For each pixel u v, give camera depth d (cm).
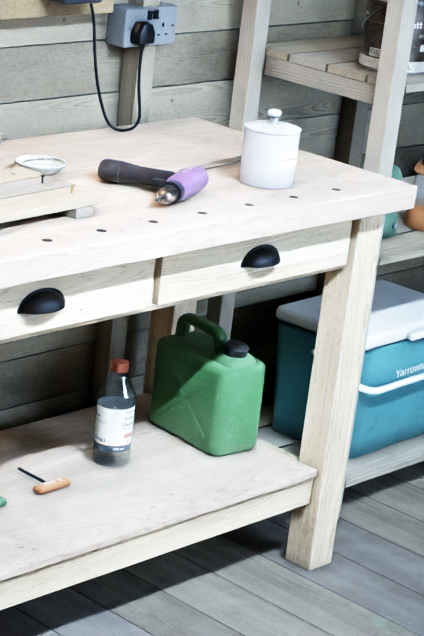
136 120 392.6
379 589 386.2
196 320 388.6
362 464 424.1
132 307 326.5
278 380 433.3
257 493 371.5
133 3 384.8
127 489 365.4
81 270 306.3
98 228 315.5
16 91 372.9
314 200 346.4
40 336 401.1
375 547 405.2
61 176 345.6
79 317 317.9
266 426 440.5
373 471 420.9
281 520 413.8
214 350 385.0
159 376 393.1
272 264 345.4
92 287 317.6
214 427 381.8
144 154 367.6
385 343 418.2
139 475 372.3
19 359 399.0
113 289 321.5
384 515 421.6
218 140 384.8
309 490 385.3
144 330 424.1
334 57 403.0
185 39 401.7
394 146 385.1
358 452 426.8
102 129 384.4
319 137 444.9
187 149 374.9
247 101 407.4
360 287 370.0
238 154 374.9
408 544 408.2
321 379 378.1
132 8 380.2
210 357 382.9
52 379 408.2
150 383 414.9
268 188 350.8
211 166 361.7
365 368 416.4
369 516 420.3
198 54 406.1
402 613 377.0
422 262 492.6
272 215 336.1
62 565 338.4
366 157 386.1
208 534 366.1
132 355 424.1
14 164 350.7
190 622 364.9
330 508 388.8
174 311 405.1
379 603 380.2
